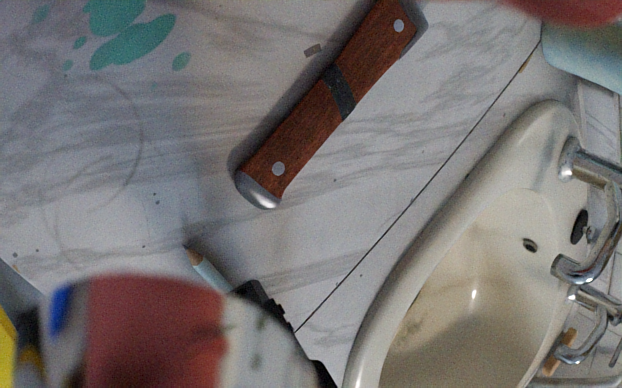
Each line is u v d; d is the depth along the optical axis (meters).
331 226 0.291
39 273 0.194
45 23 0.162
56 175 0.187
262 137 0.242
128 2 0.179
